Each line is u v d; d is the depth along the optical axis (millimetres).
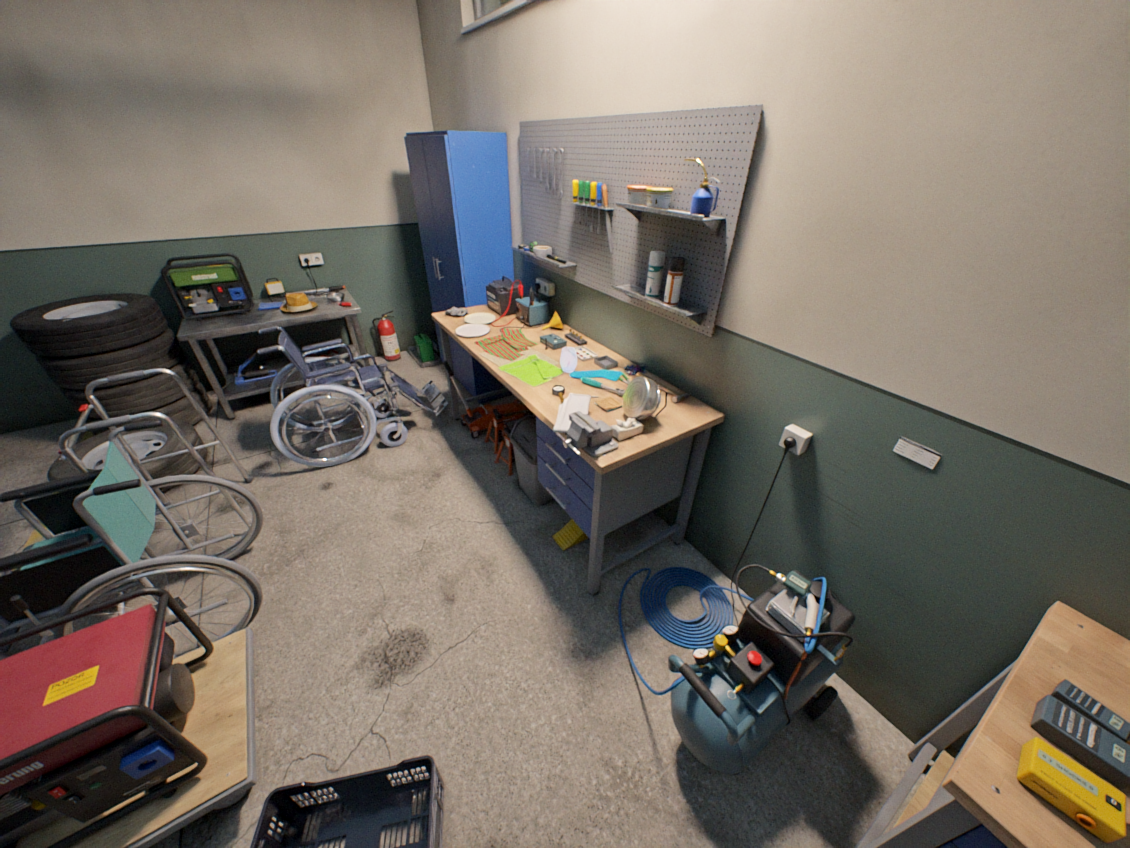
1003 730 860
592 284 2387
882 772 1507
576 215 2325
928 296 1156
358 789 1378
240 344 3692
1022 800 767
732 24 1376
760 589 2013
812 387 1507
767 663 1335
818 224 1335
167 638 1411
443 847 1329
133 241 3044
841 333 1372
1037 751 789
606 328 2435
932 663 1437
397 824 1361
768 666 1327
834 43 1167
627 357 2350
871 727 1625
